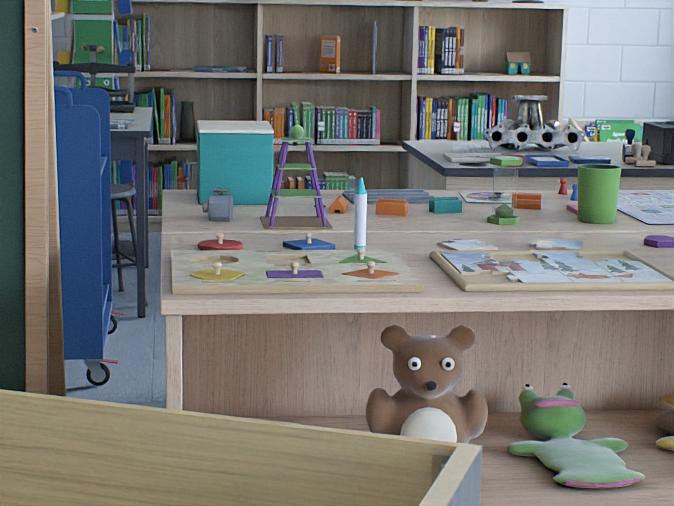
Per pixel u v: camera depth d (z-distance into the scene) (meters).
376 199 2.198
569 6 6.887
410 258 1.748
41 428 1.210
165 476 1.182
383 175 7.248
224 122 2.216
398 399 1.701
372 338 1.944
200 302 1.494
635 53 7.319
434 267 1.693
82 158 4.040
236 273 1.582
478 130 6.993
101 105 4.713
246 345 1.922
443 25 7.131
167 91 7.018
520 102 4.347
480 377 1.976
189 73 6.730
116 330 4.906
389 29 7.099
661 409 2.017
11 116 1.776
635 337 1.994
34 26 1.775
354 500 1.132
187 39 6.979
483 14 7.146
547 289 1.568
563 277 1.610
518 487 1.686
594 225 2.027
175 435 1.171
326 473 1.135
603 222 2.036
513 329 1.968
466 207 2.174
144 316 5.100
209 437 1.162
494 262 1.692
